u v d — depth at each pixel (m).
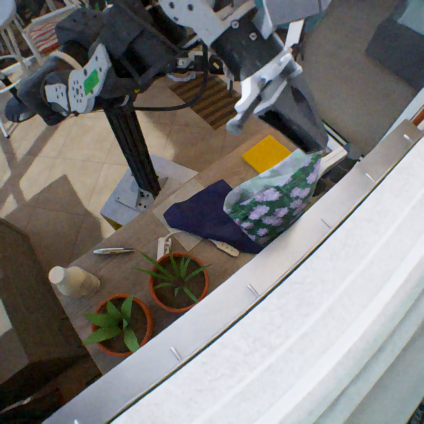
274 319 0.315
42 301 1.238
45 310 1.204
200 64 0.702
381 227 0.362
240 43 0.210
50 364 1.029
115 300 0.597
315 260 0.344
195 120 1.963
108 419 0.301
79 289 0.611
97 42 0.277
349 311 0.293
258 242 0.469
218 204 0.794
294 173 0.315
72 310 0.672
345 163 0.669
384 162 0.514
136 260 0.730
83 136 1.917
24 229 1.616
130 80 0.296
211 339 0.345
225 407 0.254
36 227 1.622
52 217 1.651
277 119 0.261
